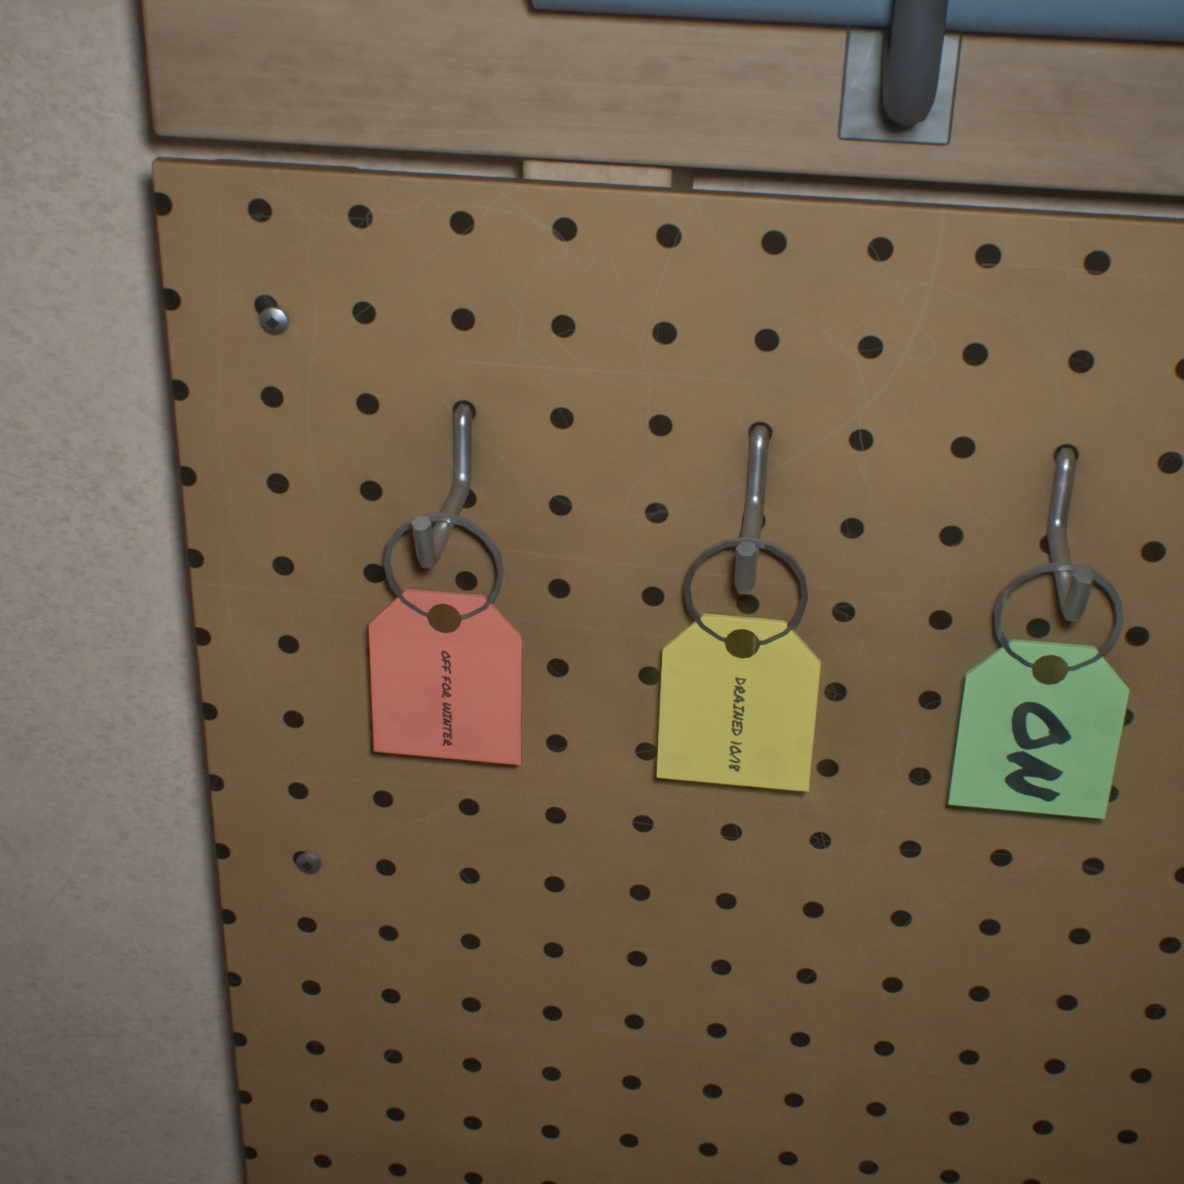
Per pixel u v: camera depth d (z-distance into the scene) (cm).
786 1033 60.2
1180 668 52.0
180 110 48.2
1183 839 54.7
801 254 47.6
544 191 47.7
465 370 50.4
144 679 70.3
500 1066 62.5
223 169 48.5
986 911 56.8
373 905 59.8
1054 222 46.4
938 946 57.7
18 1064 81.0
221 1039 78.7
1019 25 40.9
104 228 61.7
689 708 51.0
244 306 50.3
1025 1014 58.6
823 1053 60.4
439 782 57.1
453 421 50.9
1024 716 49.7
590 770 56.2
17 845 75.0
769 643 49.7
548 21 45.9
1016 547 50.8
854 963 58.5
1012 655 48.9
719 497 51.2
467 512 52.5
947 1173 62.2
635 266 48.4
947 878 56.4
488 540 49.3
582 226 48.0
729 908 58.0
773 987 59.3
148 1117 81.6
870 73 45.2
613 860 57.7
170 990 77.8
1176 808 54.2
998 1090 60.2
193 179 48.8
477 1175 65.1
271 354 50.9
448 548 53.1
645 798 56.4
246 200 48.9
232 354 51.1
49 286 62.9
